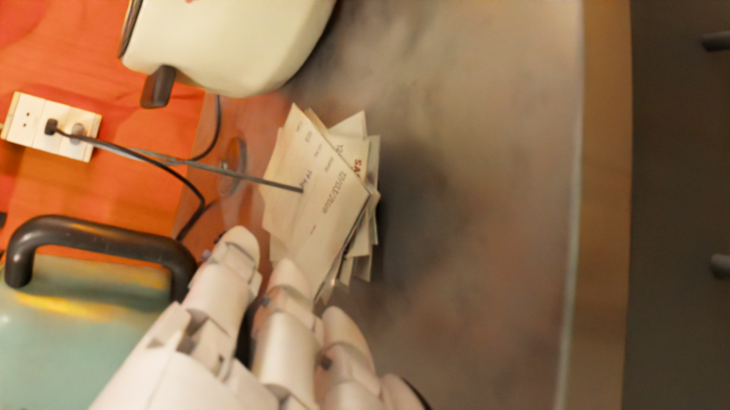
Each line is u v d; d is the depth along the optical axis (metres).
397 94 0.251
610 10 0.159
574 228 0.137
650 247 0.165
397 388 0.107
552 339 0.132
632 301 0.158
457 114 0.203
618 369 0.128
